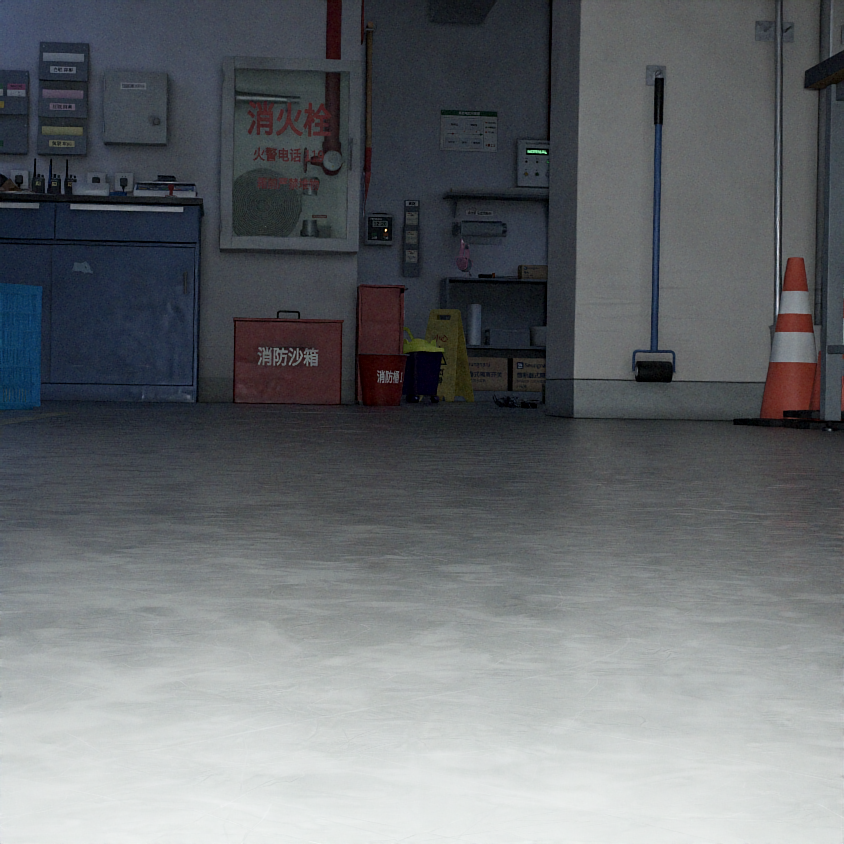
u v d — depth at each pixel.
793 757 0.403
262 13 8.598
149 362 8.067
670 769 0.388
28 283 8.023
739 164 5.485
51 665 0.515
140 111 8.459
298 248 8.382
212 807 0.346
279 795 0.357
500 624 0.625
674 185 5.466
